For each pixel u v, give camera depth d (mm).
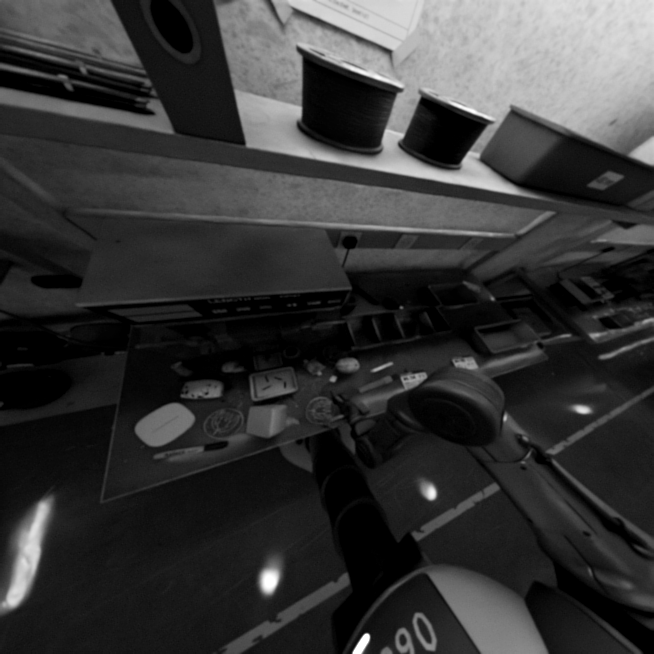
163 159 340
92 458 867
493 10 264
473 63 309
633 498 1367
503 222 750
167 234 330
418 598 146
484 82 335
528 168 295
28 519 745
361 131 205
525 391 1649
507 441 161
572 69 344
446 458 1216
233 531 850
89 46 226
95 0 202
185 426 420
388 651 124
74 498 797
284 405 483
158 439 399
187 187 391
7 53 141
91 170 333
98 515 788
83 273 543
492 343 788
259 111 218
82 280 267
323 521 934
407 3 243
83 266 520
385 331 690
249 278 322
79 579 703
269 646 722
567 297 1093
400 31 263
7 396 700
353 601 214
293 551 861
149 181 367
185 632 697
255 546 842
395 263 874
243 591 773
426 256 874
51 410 772
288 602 785
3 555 693
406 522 1005
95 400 819
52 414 766
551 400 1663
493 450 166
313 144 203
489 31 281
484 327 753
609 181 355
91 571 718
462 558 982
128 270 279
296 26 243
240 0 219
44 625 644
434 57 294
